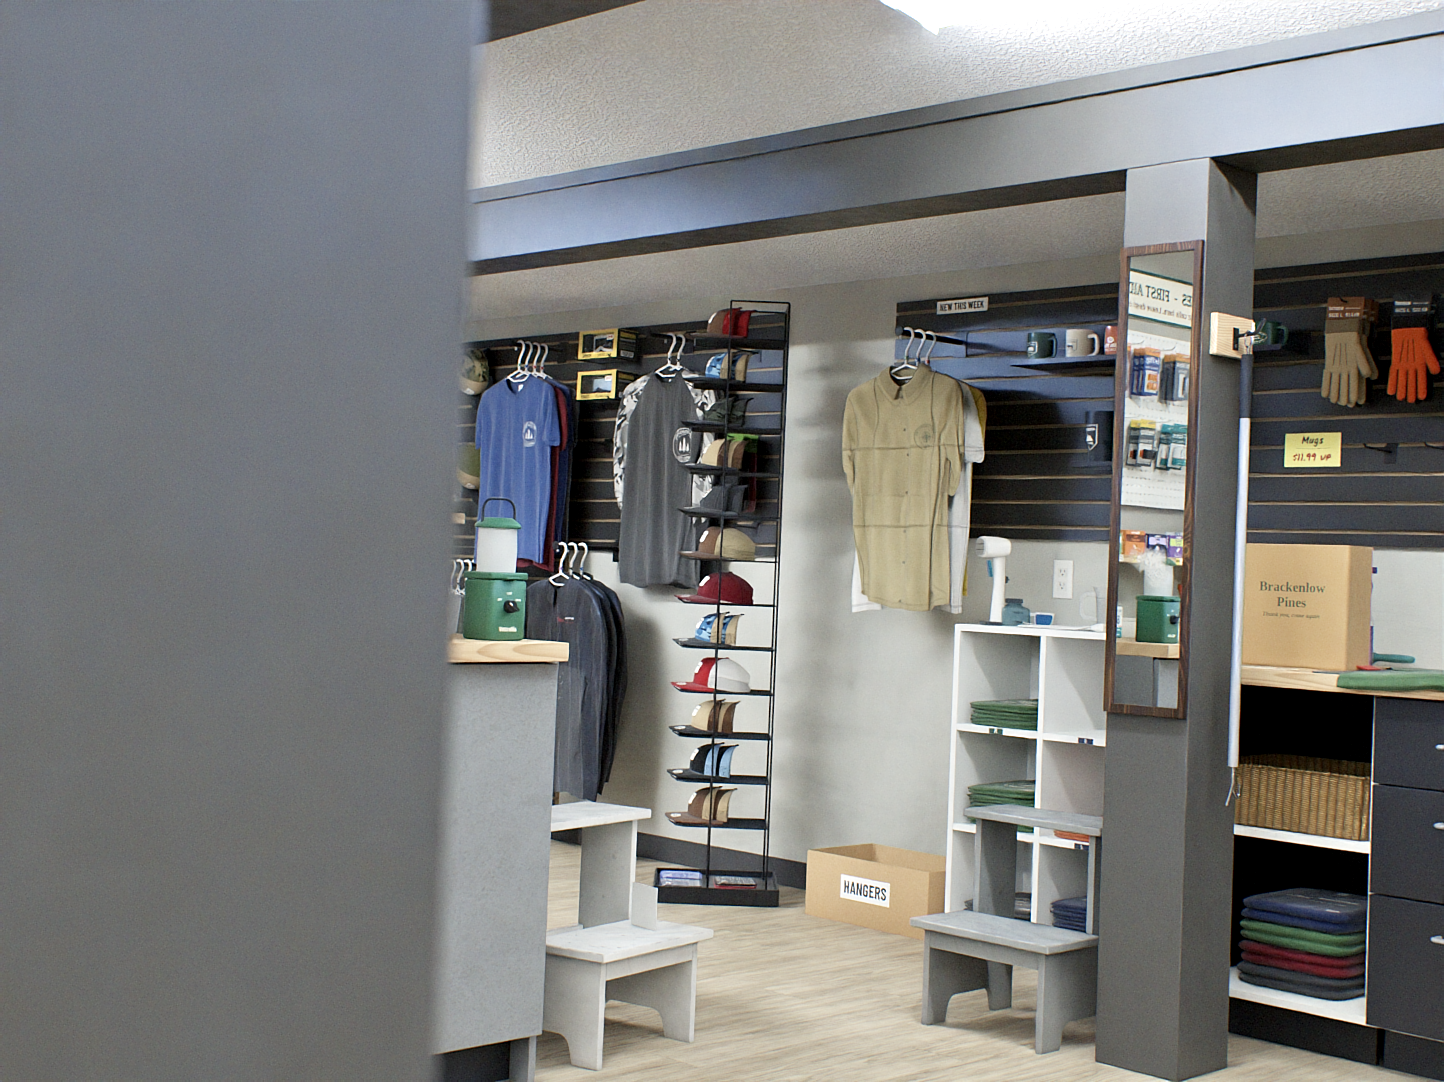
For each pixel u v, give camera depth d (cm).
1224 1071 426.2
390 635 39.7
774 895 607.8
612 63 475.9
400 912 40.0
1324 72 400.1
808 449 652.7
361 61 39.0
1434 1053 428.3
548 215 577.7
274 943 37.9
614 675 686.9
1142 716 424.1
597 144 539.8
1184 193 422.3
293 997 38.2
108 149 35.2
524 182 583.7
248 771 37.4
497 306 756.8
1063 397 577.3
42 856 34.5
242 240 37.1
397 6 39.6
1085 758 549.9
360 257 39.0
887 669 623.8
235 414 37.1
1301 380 522.5
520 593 388.5
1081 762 548.5
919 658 614.6
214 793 36.9
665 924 436.9
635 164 548.2
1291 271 526.1
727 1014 459.5
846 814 633.7
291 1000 38.2
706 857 678.2
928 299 618.3
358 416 39.1
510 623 386.9
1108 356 548.5
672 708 694.7
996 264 598.0
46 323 34.4
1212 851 423.7
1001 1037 448.2
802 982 498.8
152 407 35.9
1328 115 399.0
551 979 411.5
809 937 560.8
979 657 563.8
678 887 607.4
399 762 39.9
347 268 38.8
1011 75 445.7
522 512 723.2
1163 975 417.8
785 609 657.1
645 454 694.0
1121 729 427.8
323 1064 38.7
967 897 561.4
